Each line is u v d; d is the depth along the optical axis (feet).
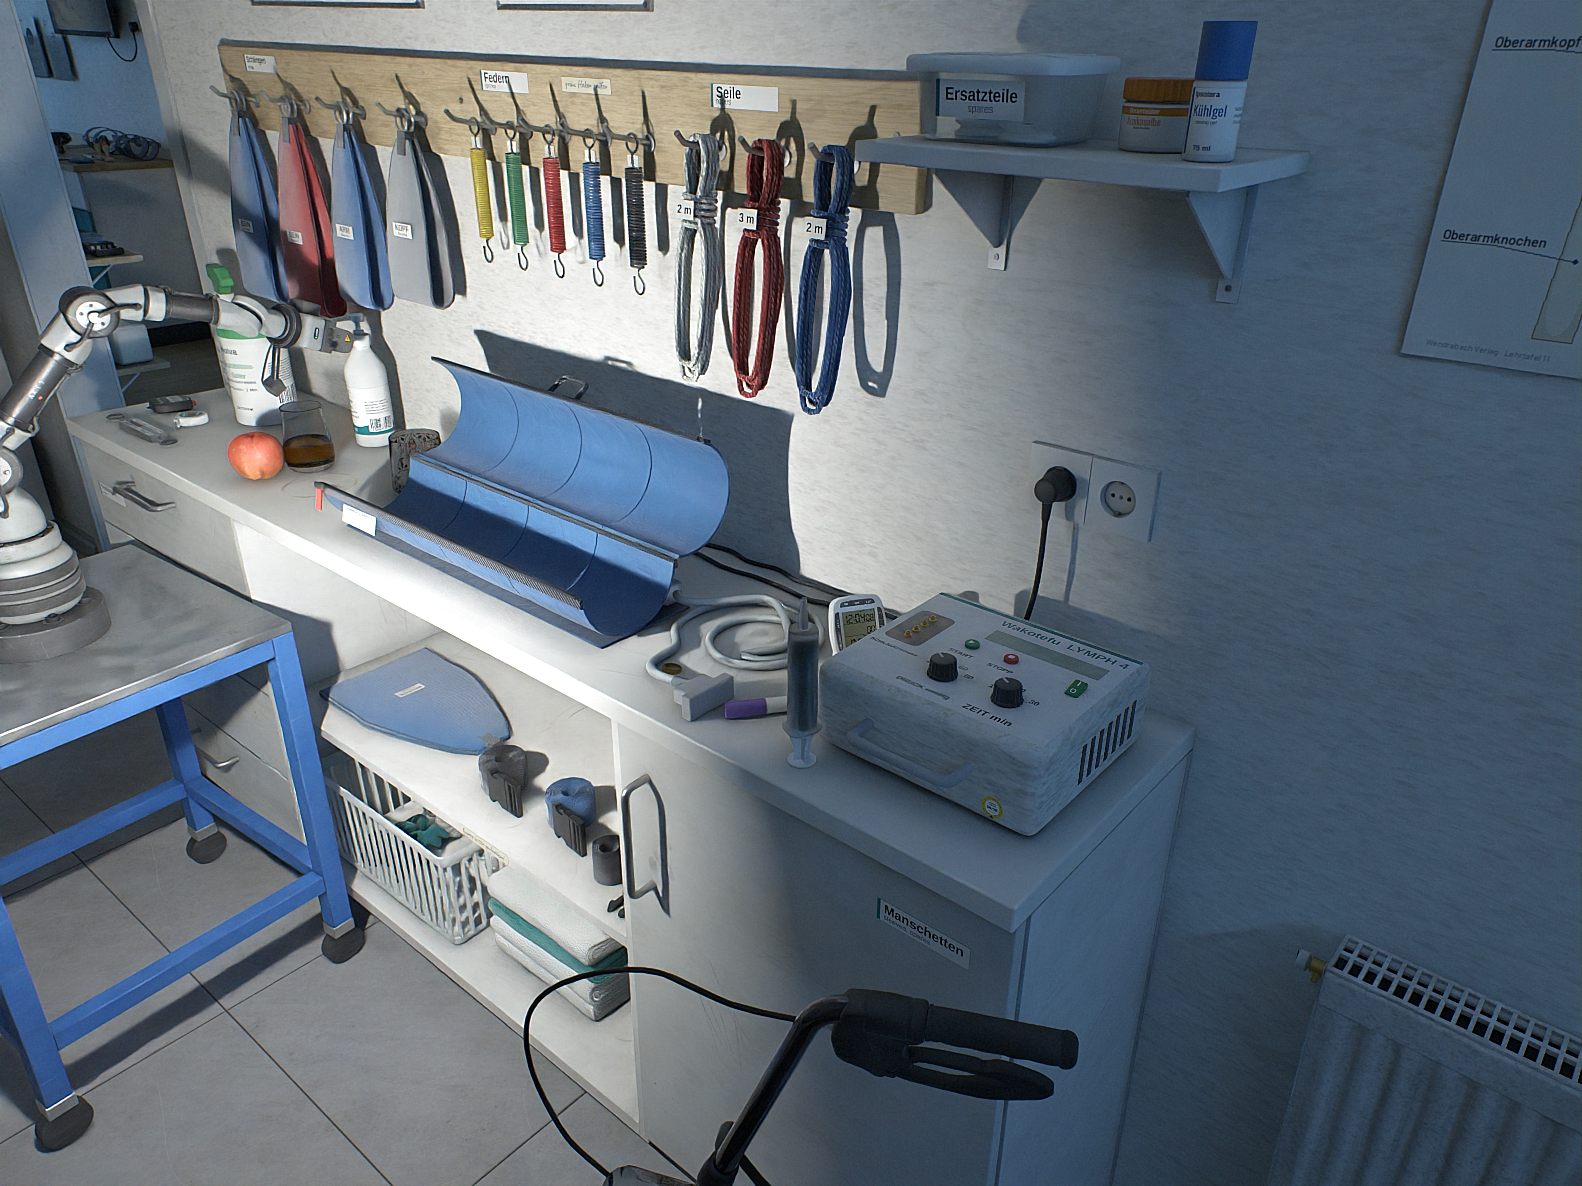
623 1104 5.541
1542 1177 3.590
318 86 6.411
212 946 6.128
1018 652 3.961
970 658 3.918
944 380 4.425
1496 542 3.367
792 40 4.366
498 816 5.716
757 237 4.447
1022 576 4.493
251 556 6.336
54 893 7.456
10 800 8.334
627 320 5.501
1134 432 3.983
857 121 4.216
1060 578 4.381
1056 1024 3.926
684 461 5.060
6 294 11.104
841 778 3.860
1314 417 3.578
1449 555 3.460
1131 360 3.903
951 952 3.605
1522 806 3.570
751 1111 3.300
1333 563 3.690
